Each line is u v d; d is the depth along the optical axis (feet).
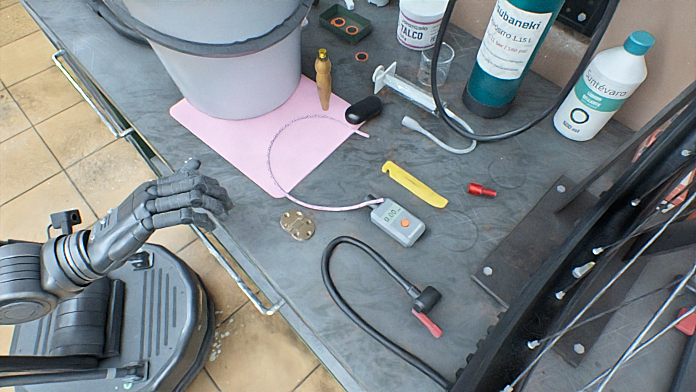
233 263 4.825
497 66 1.902
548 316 1.276
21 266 1.359
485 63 1.945
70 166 5.543
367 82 2.332
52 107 6.105
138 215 1.352
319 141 2.082
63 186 5.363
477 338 1.584
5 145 5.710
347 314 1.601
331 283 1.666
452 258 1.761
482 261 1.756
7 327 4.396
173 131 2.117
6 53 6.726
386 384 1.493
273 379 4.161
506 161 2.045
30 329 3.597
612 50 1.784
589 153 2.080
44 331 3.590
